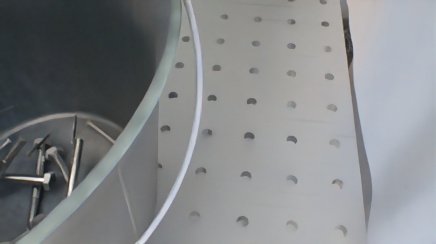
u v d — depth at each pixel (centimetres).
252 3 56.5
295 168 40.8
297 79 47.9
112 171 16.7
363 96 43.5
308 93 46.6
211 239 36.4
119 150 14.4
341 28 53.3
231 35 52.5
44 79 39.9
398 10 34.7
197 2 56.7
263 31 53.0
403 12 33.6
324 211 38.0
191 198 38.9
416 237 26.6
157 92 15.9
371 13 43.6
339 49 50.9
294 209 38.1
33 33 35.7
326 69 48.9
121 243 26.6
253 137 43.7
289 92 46.7
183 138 43.0
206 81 47.8
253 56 50.2
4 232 35.8
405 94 32.6
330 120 44.3
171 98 47.8
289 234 36.7
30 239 12.4
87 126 42.8
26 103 41.5
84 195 13.3
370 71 41.6
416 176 27.7
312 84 47.4
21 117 42.3
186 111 45.2
